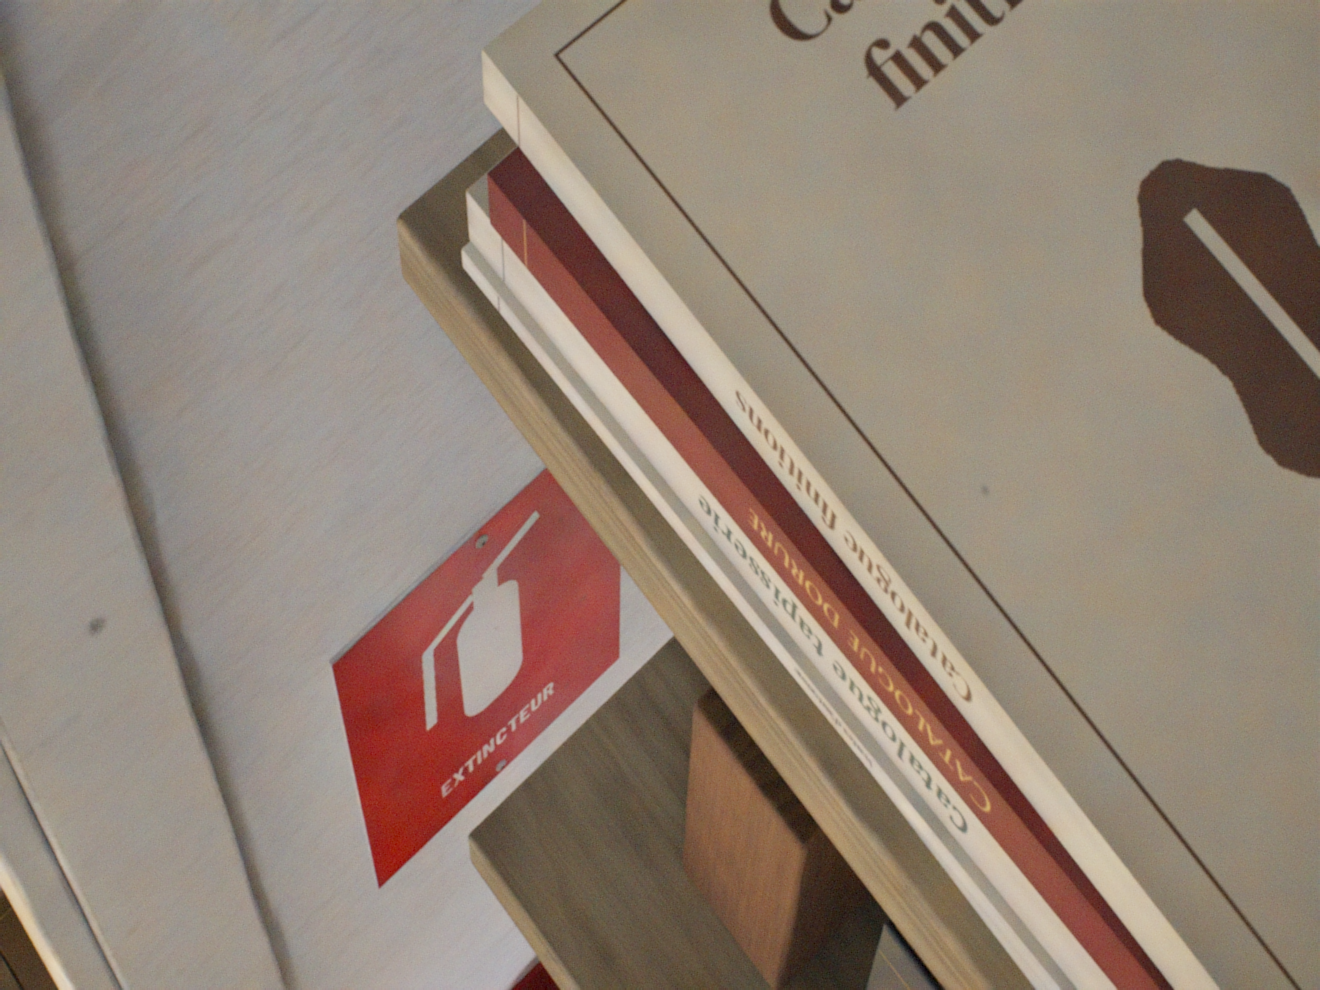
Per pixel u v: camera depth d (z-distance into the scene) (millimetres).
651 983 811
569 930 818
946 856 465
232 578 764
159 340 649
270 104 621
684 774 843
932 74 481
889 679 449
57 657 680
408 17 645
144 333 641
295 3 602
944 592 433
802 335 454
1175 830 414
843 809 487
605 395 498
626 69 479
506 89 480
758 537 467
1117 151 475
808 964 815
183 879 841
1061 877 430
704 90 478
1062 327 457
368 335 736
